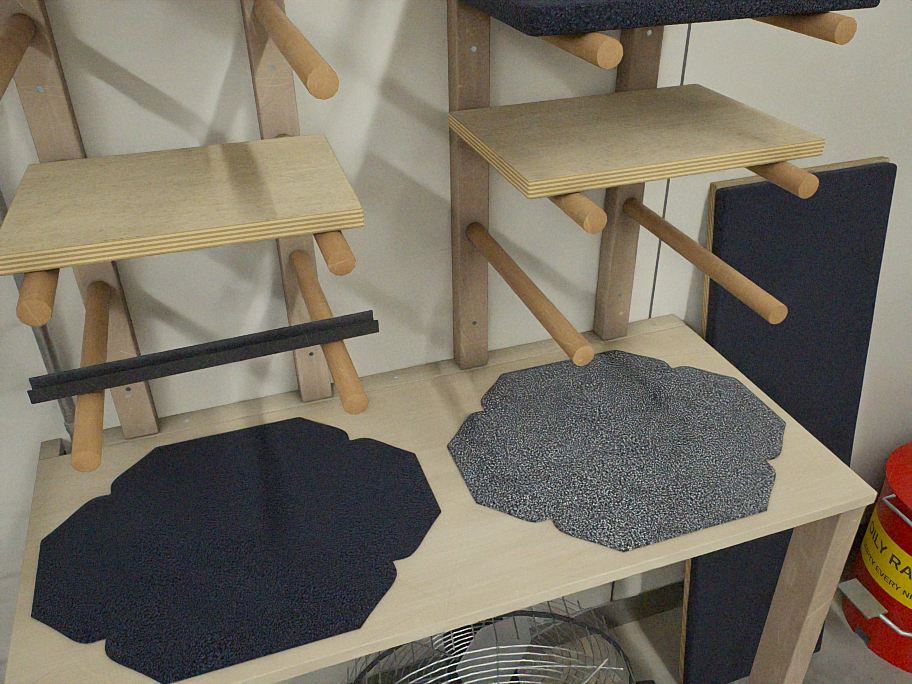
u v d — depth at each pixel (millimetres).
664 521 928
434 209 1089
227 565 881
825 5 726
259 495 974
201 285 1034
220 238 671
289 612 826
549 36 730
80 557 893
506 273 961
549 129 873
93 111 887
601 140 839
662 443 1046
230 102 930
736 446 1039
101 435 717
